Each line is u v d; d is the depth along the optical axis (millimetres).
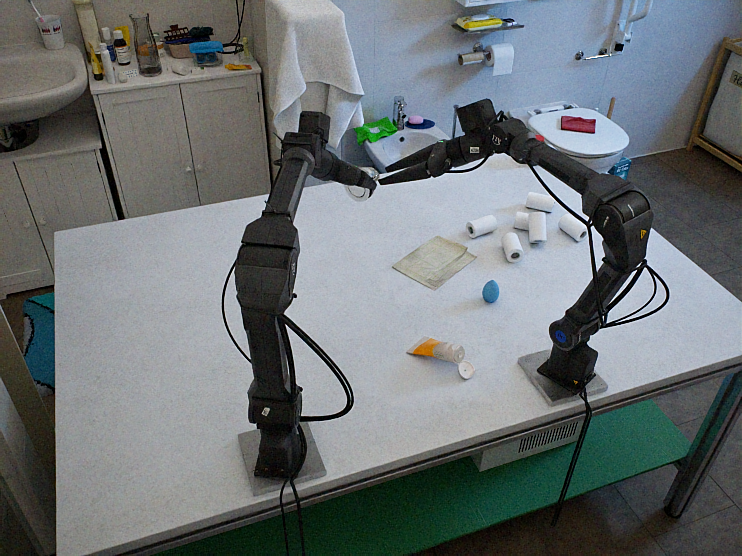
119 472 1225
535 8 2893
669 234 3086
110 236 1799
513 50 2853
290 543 1631
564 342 1314
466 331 1526
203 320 1545
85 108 2648
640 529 1931
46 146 2422
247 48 2568
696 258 2946
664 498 2011
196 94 2471
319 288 1639
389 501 1724
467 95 3032
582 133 2900
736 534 1922
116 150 2483
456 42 2854
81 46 2510
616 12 3055
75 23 2457
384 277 1675
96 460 1245
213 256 1735
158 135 2511
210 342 1489
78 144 2436
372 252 1756
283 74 2009
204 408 1343
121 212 2967
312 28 1989
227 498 1186
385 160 2693
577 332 1285
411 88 2908
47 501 1519
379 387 1392
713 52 3410
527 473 1794
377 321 1549
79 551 1106
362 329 1528
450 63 2904
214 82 2464
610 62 3212
